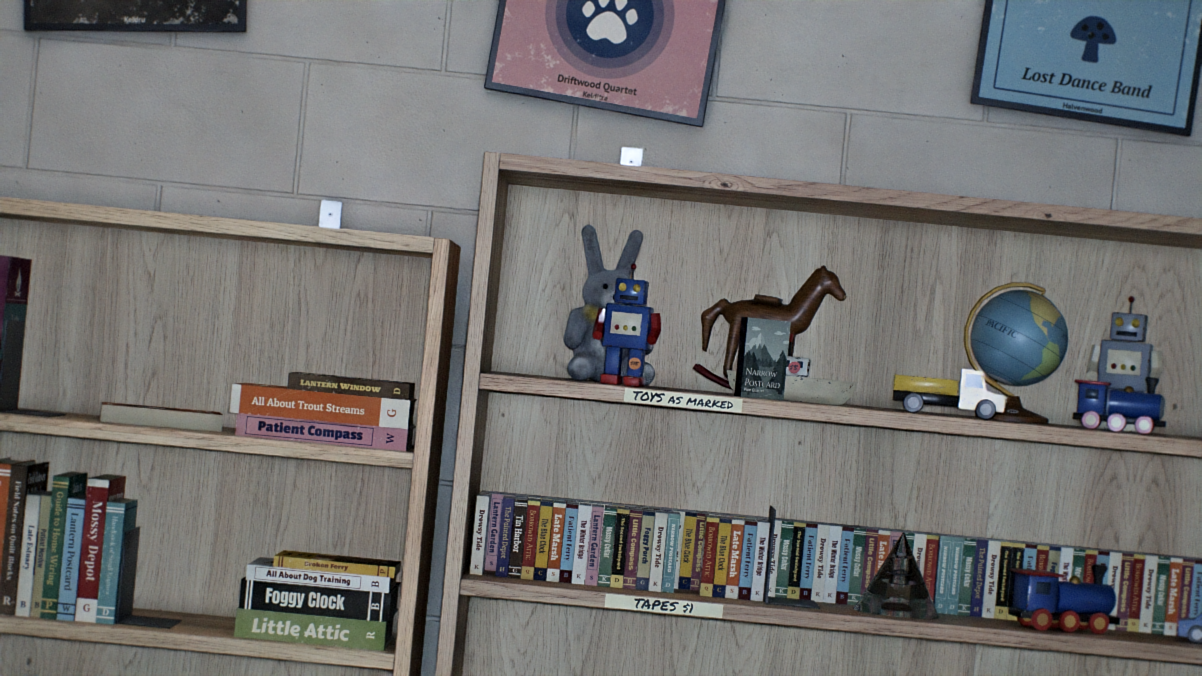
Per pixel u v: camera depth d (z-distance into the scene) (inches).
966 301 163.55
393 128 164.85
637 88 164.26
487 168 149.46
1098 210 149.28
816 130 164.72
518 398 163.67
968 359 159.10
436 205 164.83
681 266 163.64
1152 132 164.62
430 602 164.76
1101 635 151.54
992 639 149.40
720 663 163.56
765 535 153.03
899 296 163.57
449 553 149.41
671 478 163.61
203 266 163.79
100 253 163.82
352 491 163.70
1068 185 164.63
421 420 152.59
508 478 163.66
